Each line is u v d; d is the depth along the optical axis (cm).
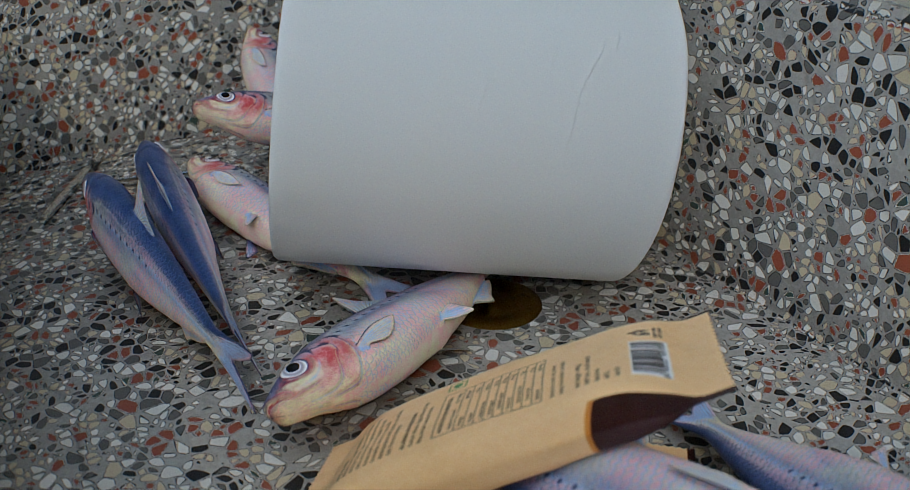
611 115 38.3
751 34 44.3
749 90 45.5
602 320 46.5
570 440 25.9
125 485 32.1
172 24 68.4
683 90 38.7
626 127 38.5
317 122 36.3
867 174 39.4
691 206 52.0
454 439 27.2
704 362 27.0
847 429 37.2
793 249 45.1
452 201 39.1
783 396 39.8
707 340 28.7
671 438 36.8
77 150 68.2
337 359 35.7
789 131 43.5
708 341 28.6
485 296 46.7
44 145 66.2
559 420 26.0
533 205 39.7
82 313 44.7
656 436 37.0
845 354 42.9
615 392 25.6
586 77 37.8
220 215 54.0
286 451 35.2
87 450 33.9
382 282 48.8
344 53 35.9
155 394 38.3
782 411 38.7
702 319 30.8
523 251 42.4
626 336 29.9
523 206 39.7
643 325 30.8
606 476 25.2
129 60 67.6
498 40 37.2
